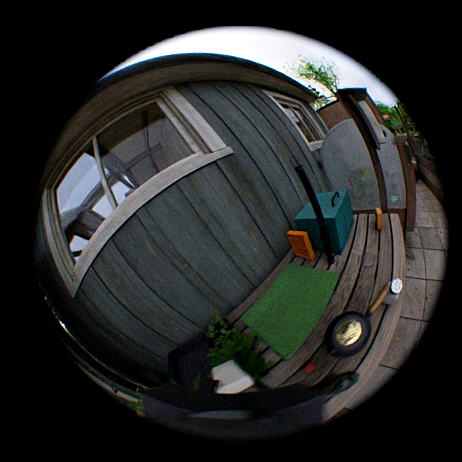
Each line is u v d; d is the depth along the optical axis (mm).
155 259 389
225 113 475
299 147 772
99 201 1330
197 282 460
